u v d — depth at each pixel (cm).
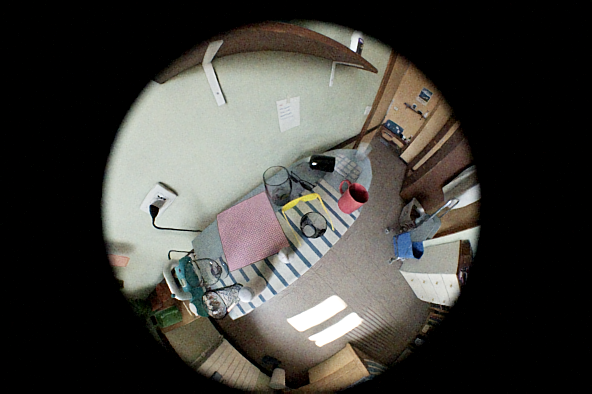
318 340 65.0
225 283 27.9
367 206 131.4
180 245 33.6
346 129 60.1
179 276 22.7
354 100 37.9
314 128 42.2
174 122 10.1
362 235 116.0
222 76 9.3
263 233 34.9
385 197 136.7
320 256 31.5
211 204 35.6
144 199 12.6
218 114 16.2
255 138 29.2
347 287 92.5
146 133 6.3
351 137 76.3
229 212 38.4
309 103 28.7
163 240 24.1
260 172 43.4
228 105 16.0
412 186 106.4
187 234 34.1
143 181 10.7
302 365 45.0
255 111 21.7
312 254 32.1
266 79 15.1
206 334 46.2
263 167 42.3
